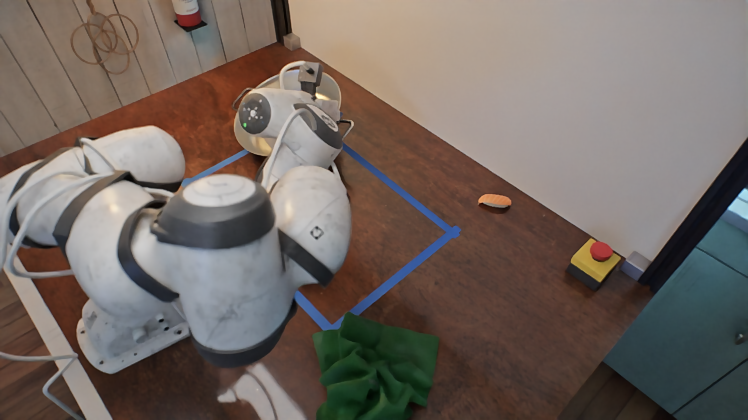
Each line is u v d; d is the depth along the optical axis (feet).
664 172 2.921
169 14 5.726
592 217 3.492
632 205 3.199
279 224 1.848
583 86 3.016
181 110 4.468
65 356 2.800
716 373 4.484
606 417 5.466
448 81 3.848
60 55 5.194
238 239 1.517
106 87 5.706
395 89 4.392
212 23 6.155
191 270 1.554
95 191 1.881
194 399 2.772
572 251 3.493
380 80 4.487
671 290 4.375
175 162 2.380
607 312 3.177
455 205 3.763
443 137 4.244
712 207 2.713
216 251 1.517
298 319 3.106
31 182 1.995
